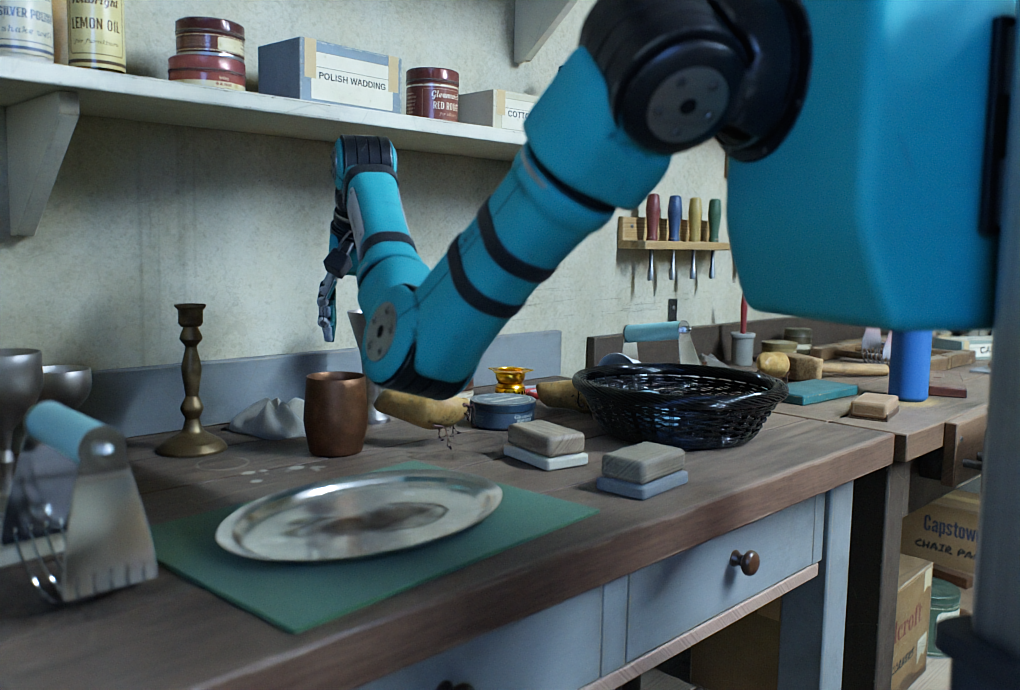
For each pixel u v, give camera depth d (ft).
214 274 3.977
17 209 3.281
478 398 4.104
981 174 1.860
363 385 3.494
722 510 3.042
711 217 6.564
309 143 4.267
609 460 3.044
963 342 7.283
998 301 1.765
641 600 3.019
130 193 3.682
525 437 3.426
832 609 4.075
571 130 1.956
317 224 4.337
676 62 1.813
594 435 3.935
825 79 1.861
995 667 1.721
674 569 3.150
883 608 4.699
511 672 2.574
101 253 3.619
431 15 4.731
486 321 2.340
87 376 3.230
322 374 3.604
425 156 4.783
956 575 7.983
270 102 3.319
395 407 3.612
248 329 4.119
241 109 3.264
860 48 1.762
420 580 2.206
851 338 8.699
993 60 1.828
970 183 1.852
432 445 3.682
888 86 1.751
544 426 3.490
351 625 1.969
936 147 1.810
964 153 1.838
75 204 3.532
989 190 1.847
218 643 1.870
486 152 4.716
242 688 1.763
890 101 1.757
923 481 5.061
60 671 1.737
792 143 1.968
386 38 4.536
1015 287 1.726
